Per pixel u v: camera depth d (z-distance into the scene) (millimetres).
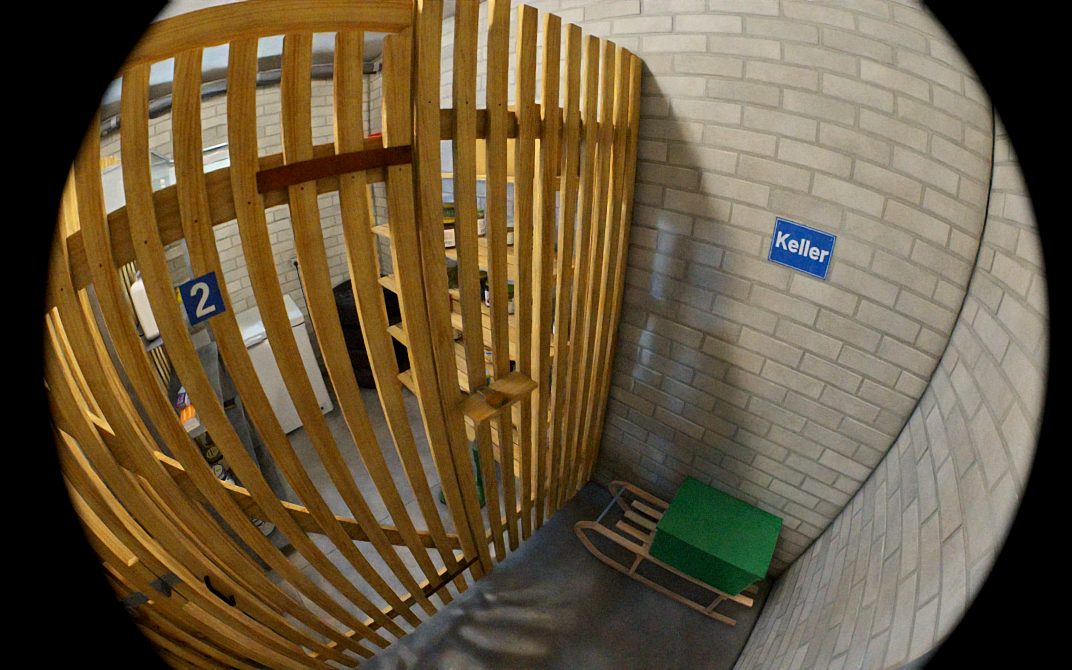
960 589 183
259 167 391
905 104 491
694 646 1122
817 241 875
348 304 2330
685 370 1389
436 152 629
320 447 643
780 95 768
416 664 1037
